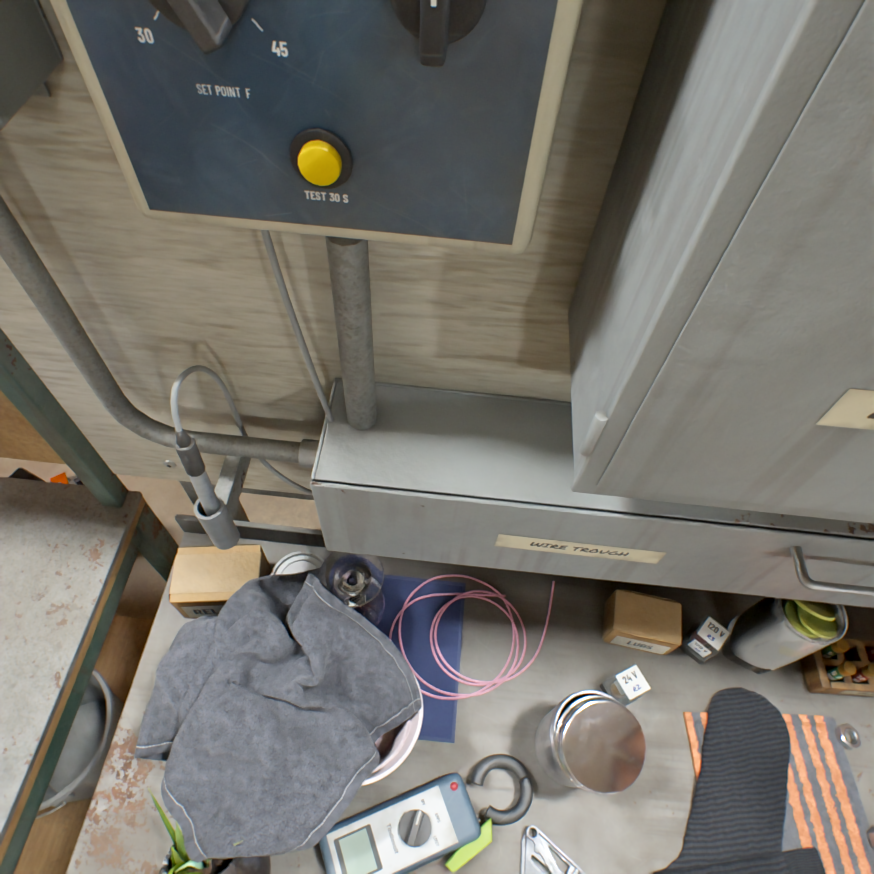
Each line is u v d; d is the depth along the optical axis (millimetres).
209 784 543
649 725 695
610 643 743
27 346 519
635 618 716
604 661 733
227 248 410
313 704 571
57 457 783
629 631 708
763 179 183
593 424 295
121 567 873
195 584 699
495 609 762
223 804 531
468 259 399
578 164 337
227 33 214
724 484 326
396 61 231
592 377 335
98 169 368
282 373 518
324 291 435
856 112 164
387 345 476
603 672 726
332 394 505
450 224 290
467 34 221
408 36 223
